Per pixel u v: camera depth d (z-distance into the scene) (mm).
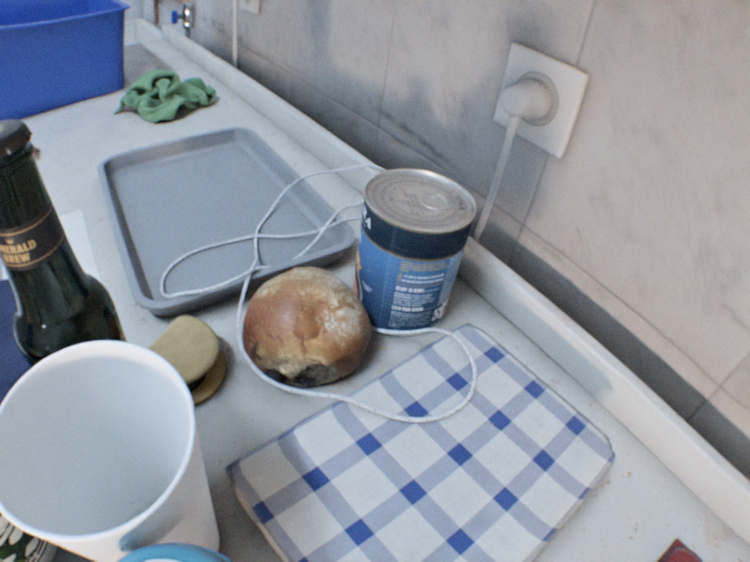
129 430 219
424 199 360
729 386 313
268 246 462
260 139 591
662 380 372
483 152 470
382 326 394
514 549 228
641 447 331
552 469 268
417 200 357
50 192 506
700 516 282
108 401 202
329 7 589
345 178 577
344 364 338
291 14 673
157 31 1306
